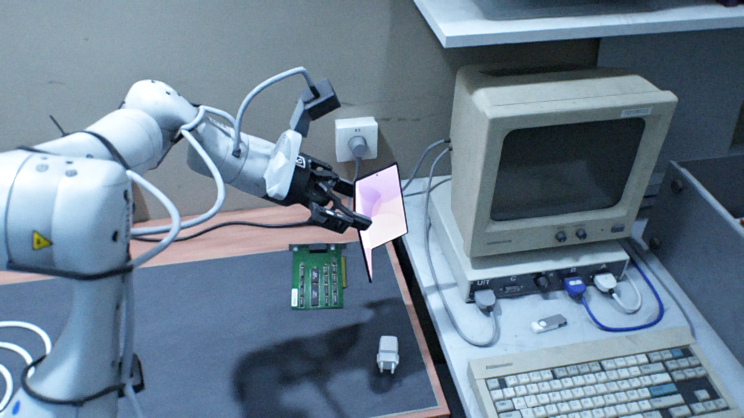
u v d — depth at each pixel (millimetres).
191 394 1053
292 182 869
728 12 1039
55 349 505
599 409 977
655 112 1010
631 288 1214
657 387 1009
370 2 1187
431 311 1168
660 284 1224
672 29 1019
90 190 466
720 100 1442
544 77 1060
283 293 1229
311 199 888
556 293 1199
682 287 1212
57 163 478
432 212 1316
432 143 1416
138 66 1172
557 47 1329
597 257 1186
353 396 1057
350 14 1194
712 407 988
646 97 1002
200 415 1023
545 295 1195
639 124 1037
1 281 1236
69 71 1152
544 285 1159
